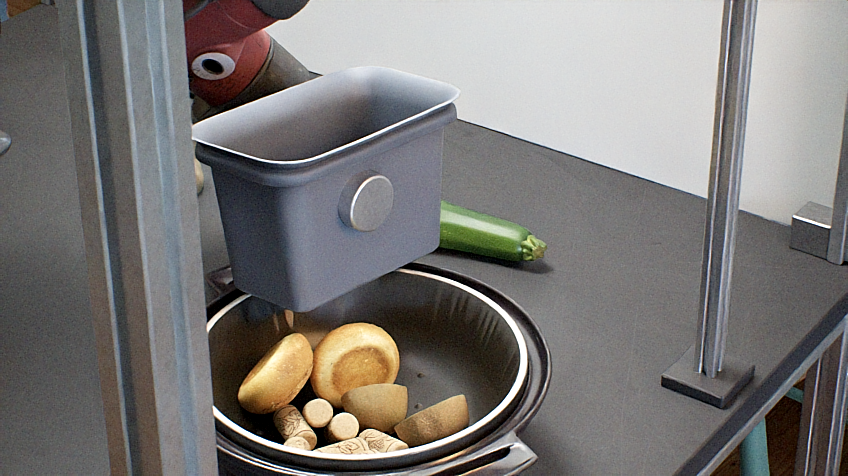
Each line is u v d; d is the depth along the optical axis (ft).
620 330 5.629
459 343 5.173
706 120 6.147
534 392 4.817
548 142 6.573
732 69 4.875
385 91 5.324
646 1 6.083
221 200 4.999
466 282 5.230
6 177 6.424
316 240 4.917
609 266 5.930
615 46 6.231
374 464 4.532
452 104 5.151
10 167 6.482
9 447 5.162
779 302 5.753
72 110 2.858
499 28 6.482
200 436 3.178
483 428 4.637
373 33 6.829
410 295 5.233
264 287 5.030
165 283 2.974
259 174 4.779
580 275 5.887
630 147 6.374
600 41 6.257
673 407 5.304
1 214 6.216
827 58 5.787
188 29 5.350
